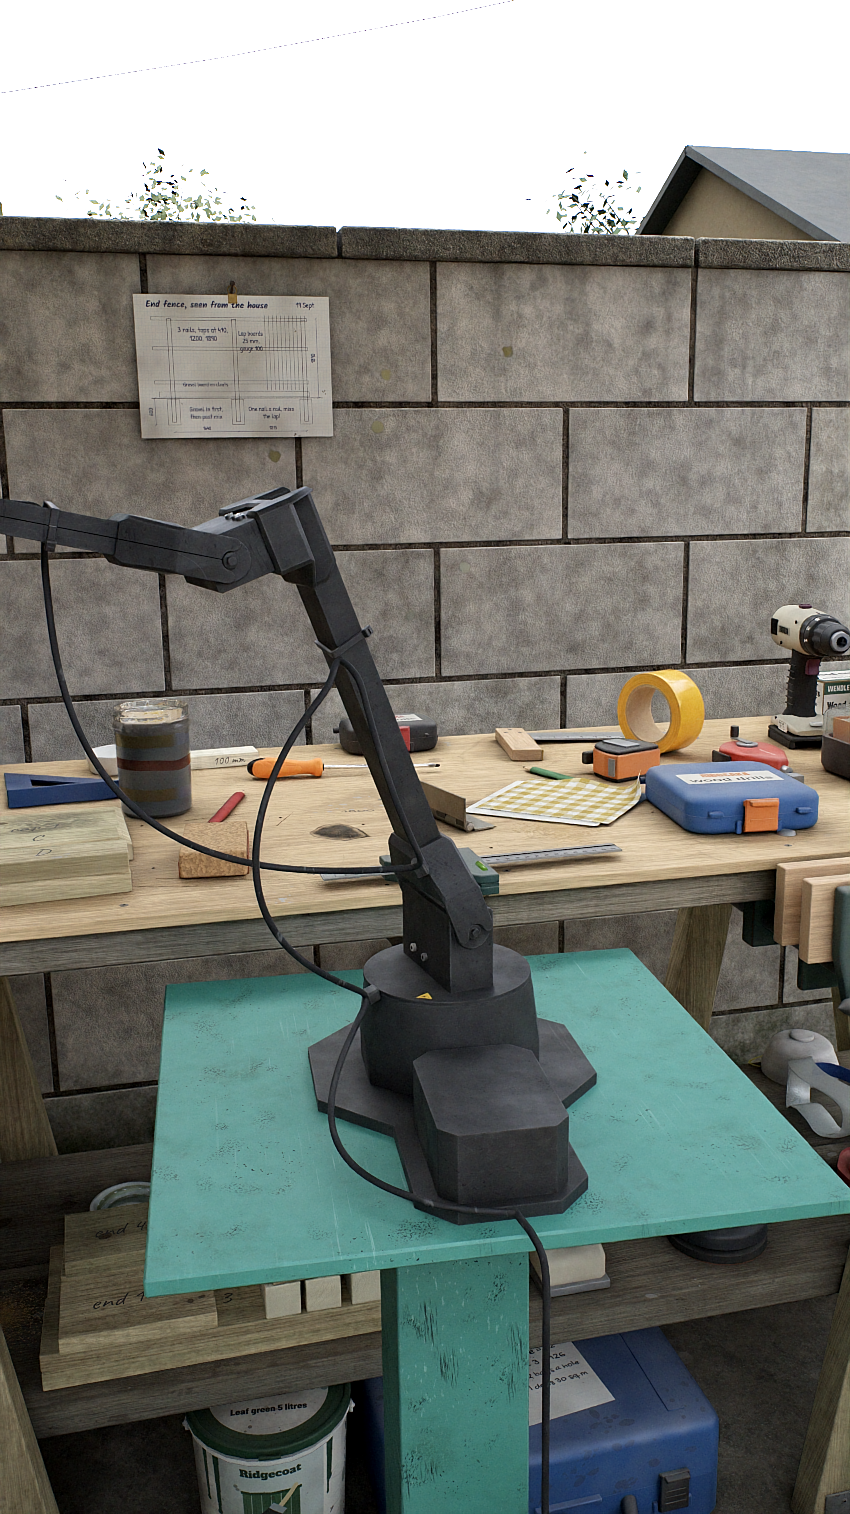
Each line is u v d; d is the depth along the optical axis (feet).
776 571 7.299
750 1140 2.728
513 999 2.889
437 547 6.805
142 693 6.590
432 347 6.578
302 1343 4.425
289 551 2.501
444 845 2.842
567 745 5.804
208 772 5.371
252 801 4.867
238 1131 2.800
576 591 7.033
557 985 3.582
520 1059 2.736
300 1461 4.464
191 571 2.425
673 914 7.609
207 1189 2.571
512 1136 2.442
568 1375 5.084
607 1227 2.425
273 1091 2.982
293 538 2.499
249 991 3.574
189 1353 4.322
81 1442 5.387
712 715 7.393
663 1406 4.913
